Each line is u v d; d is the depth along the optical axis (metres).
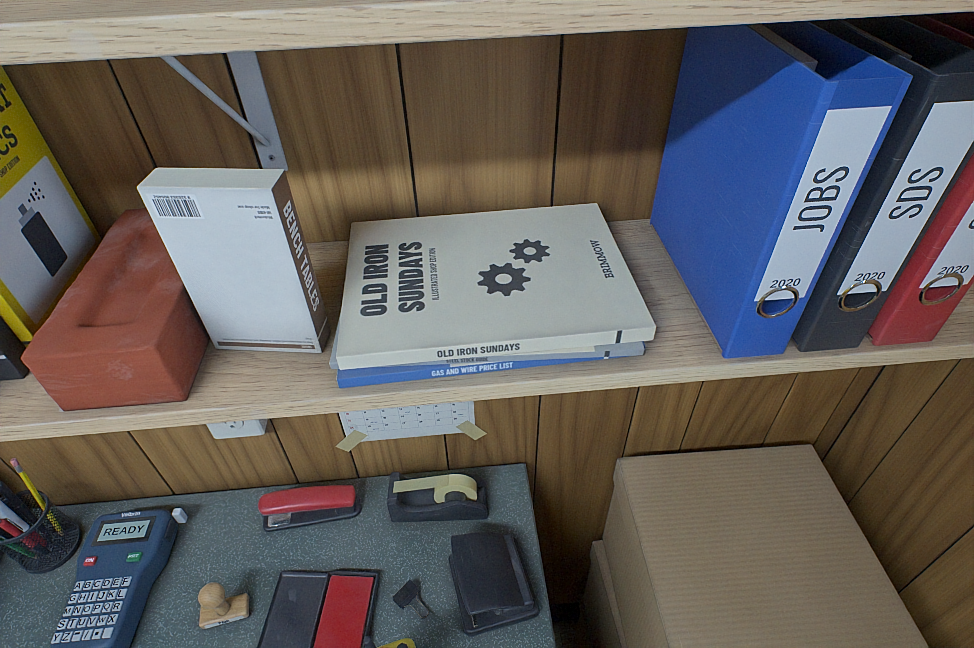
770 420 0.963
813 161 0.373
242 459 0.904
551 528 1.149
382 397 0.480
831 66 0.404
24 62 0.286
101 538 0.832
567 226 0.591
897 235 0.421
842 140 0.364
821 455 1.054
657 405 0.907
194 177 0.417
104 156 0.558
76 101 0.522
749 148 0.429
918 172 0.386
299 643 0.764
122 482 0.917
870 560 0.791
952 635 0.803
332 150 0.575
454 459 0.957
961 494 0.770
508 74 0.540
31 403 0.481
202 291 0.474
